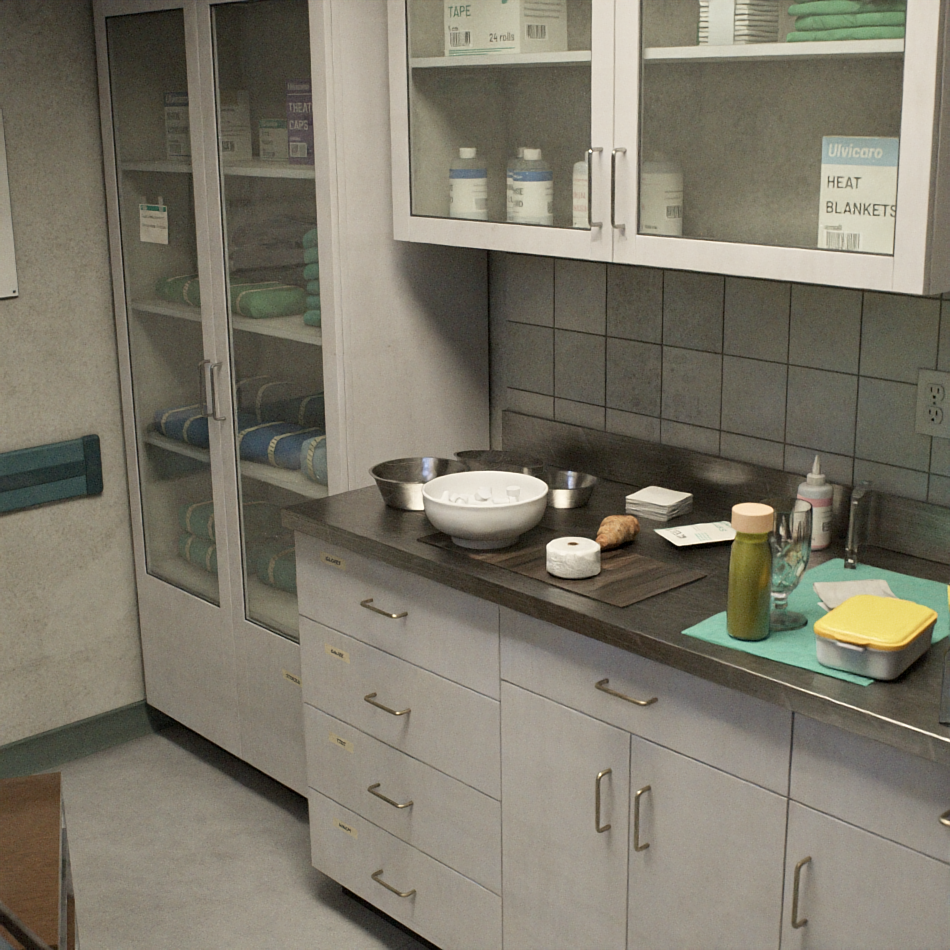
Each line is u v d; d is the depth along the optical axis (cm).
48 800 258.6
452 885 262.8
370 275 289.6
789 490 260.2
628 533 250.6
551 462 306.1
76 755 372.2
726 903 211.1
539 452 308.3
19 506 347.1
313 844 297.6
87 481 358.8
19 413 344.9
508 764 243.7
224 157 306.0
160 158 325.9
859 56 199.9
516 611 234.6
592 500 279.6
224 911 300.8
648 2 226.1
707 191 224.6
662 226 232.8
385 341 295.6
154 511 359.7
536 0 244.1
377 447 299.4
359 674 272.6
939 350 233.7
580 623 219.8
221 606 341.8
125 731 382.1
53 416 351.4
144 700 384.7
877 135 200.2
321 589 276.9
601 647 221.1
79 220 346.5
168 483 351.5
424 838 266.7
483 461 297.6
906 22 193.1
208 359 325.0
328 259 283.6
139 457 360.4
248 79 293.9
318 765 290.0
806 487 245.6
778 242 216.3
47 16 331.1
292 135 286.1
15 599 353.2
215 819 339.8
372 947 287.4
